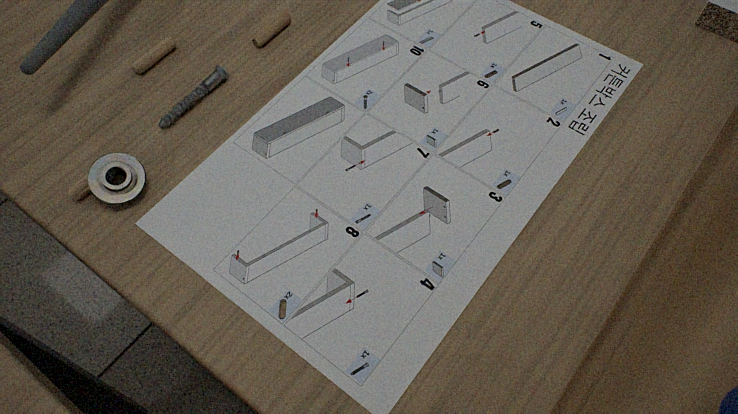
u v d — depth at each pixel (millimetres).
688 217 238
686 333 203
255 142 332
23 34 378
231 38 374
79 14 339
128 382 1042
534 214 307
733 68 355
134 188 309
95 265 296
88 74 360
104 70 362
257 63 363
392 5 386
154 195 316
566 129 334
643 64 358
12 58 368
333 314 281
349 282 289
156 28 379
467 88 350
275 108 344
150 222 307
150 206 313
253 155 328
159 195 316
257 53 367
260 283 289
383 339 274
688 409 190
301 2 390
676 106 341
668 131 333
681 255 218
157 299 286
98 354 1068
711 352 200
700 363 198
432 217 306
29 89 355
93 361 1062
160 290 289
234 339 276
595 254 295
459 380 265
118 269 295
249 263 295
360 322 279
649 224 303
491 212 307
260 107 346
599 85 349
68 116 344
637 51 363
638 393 193
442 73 356
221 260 296
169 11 387
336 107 344
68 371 722
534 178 317
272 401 262
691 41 367
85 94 352
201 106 347
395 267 292
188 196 315
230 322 280
